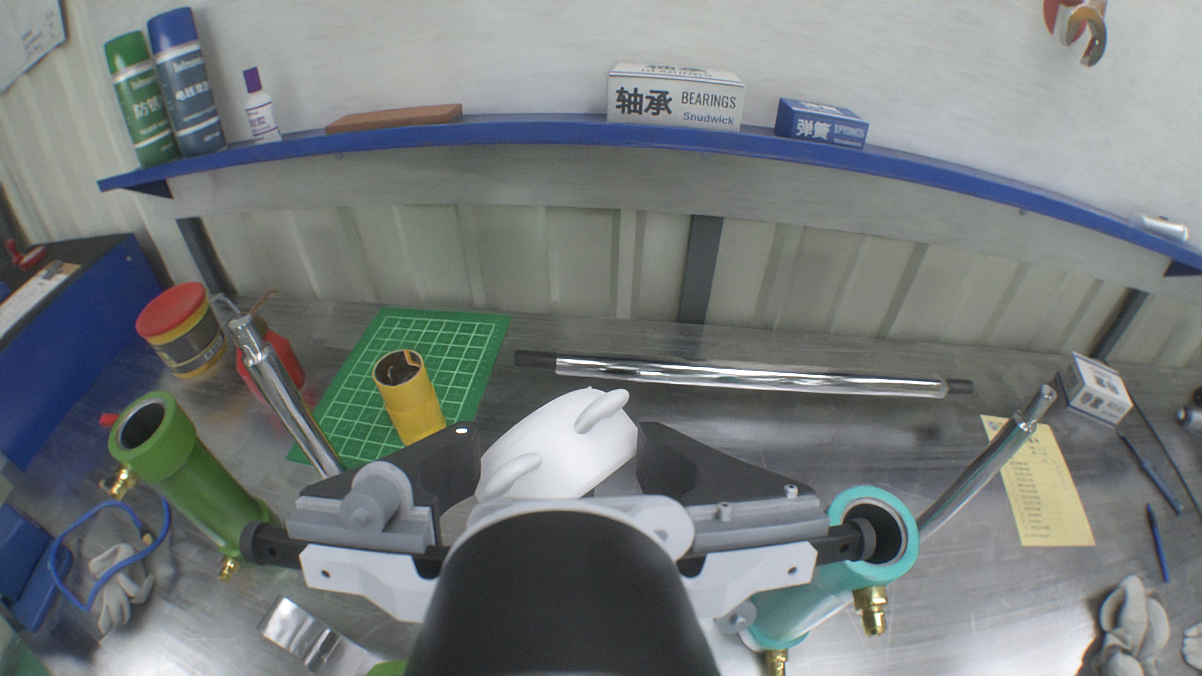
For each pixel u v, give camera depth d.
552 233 0.638
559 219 0.624
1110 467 0.413
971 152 0.424
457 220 0.634
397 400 0.428
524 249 0.662
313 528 0.102
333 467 0.348
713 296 0.680
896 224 0.507
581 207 0.609
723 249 0.625
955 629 0.311
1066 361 0.538
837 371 0.499
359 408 0.536
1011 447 0.223
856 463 0.475
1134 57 0.267
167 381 0.557
